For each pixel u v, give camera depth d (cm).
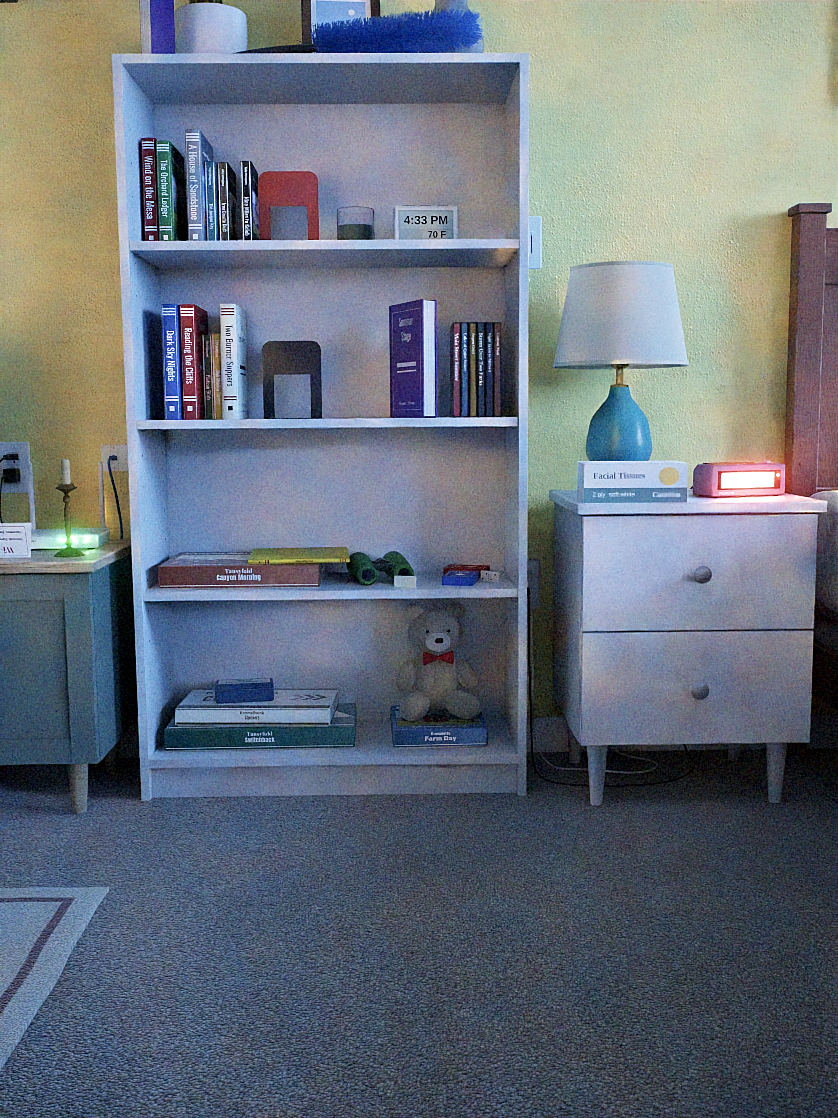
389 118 243.0
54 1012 149.2
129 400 221.5
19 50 242.6
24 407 252.0
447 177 244.7
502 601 256.4
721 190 248.9
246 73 220.6
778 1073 134.0
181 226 236.6
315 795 234.1
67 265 248.3
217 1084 132.8
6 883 190.9
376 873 193.8
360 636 256.8
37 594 212.8
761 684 218.8
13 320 249.6
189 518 252.8
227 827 216.2
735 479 223.4
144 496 229.4
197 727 236.5
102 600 221.7
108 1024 146.1
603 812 222.7
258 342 248.3
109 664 226.5
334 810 225.1
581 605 217.4
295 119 242.6
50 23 242.0
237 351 231.2
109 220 247.3
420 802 229.4
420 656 246.2
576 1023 145.4
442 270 247.1
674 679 218.4
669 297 226.1
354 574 236.4
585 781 241.7
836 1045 139.9
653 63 245.4
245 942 168.7
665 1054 138.2
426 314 223.4
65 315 249.6
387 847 205.5
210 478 251.8
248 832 213.5
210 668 257.1
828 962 161.1
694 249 250.4
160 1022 146.5
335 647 257.0
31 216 246.9
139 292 226.8
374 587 231.4
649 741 219.8
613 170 248.0
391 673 258.0
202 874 194.0
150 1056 138.7
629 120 246.7
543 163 247.5
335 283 247.0
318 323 248.0
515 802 228.9
